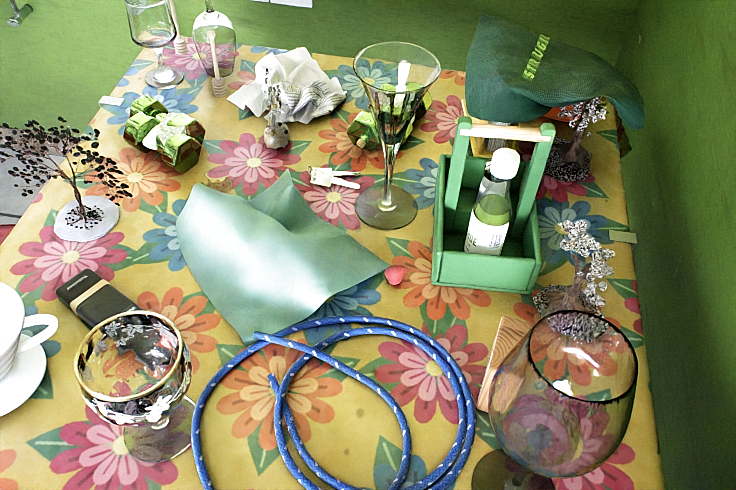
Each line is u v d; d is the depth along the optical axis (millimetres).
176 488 640
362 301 794
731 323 783
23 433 673
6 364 652
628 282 826
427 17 1505
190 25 1628
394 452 670
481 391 677
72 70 1798
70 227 853
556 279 826
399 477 639
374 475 654
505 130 730
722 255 832
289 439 675
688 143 1000
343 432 682
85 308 748
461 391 709
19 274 805
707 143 930
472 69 933
